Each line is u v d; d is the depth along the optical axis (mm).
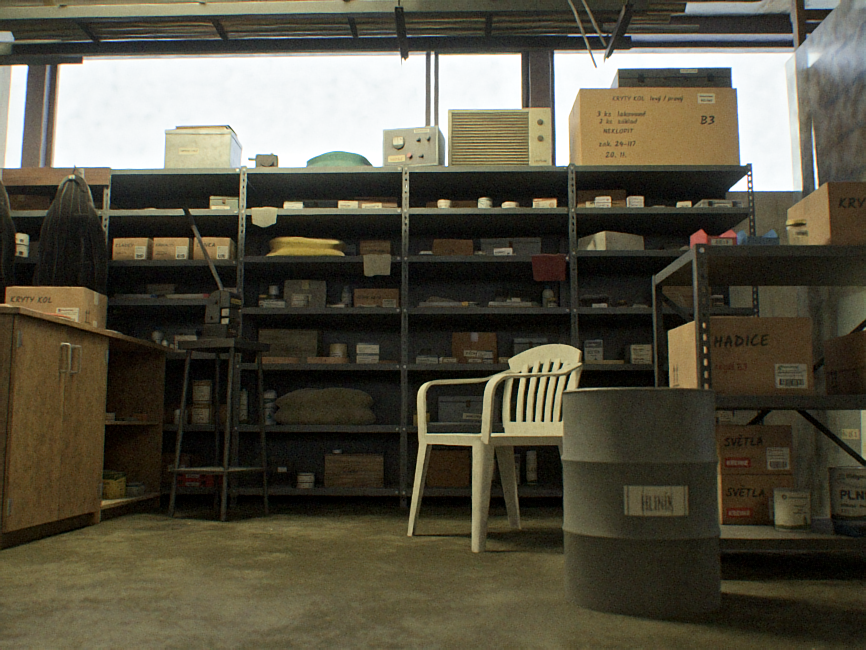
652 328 5115
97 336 3660
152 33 3942
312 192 5174
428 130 4788
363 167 4759
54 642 1691
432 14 3627
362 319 4920
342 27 3900
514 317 4802
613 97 4786
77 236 4624
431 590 2261
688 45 5582
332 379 5140
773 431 2810
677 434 2005
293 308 4675
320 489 4552
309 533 3431
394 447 5079
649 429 2001
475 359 4661
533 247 4944
